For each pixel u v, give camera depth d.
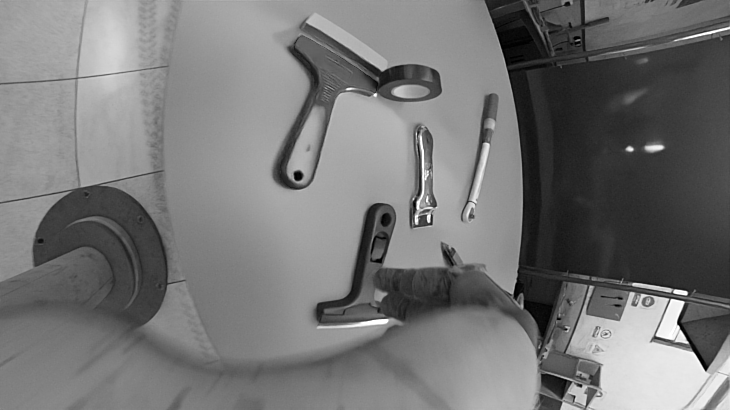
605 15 0.757
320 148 0.205
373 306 0.252
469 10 0.451
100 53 0.357
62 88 0.295
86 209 0.373
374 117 0.260
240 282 0.178
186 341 0.617
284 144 0.200
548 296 2.072
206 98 0.151
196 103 0.147
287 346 0.203
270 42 0.179
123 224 0.469
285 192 0.203
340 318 0.226
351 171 0.245
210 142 0.159
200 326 0.667
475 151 0.412
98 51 0.351
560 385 1.586
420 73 0.208
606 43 1.061
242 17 0.156
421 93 0.255
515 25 1.274
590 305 1.569
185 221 0.148
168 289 0.600
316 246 0.224
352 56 0.235
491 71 0.494
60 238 0.274
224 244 0.170
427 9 0.328
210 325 0.156
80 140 0.364
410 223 0.303
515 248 0.630
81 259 0.273
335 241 0.236
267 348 0.189
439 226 0.344
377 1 0.255
